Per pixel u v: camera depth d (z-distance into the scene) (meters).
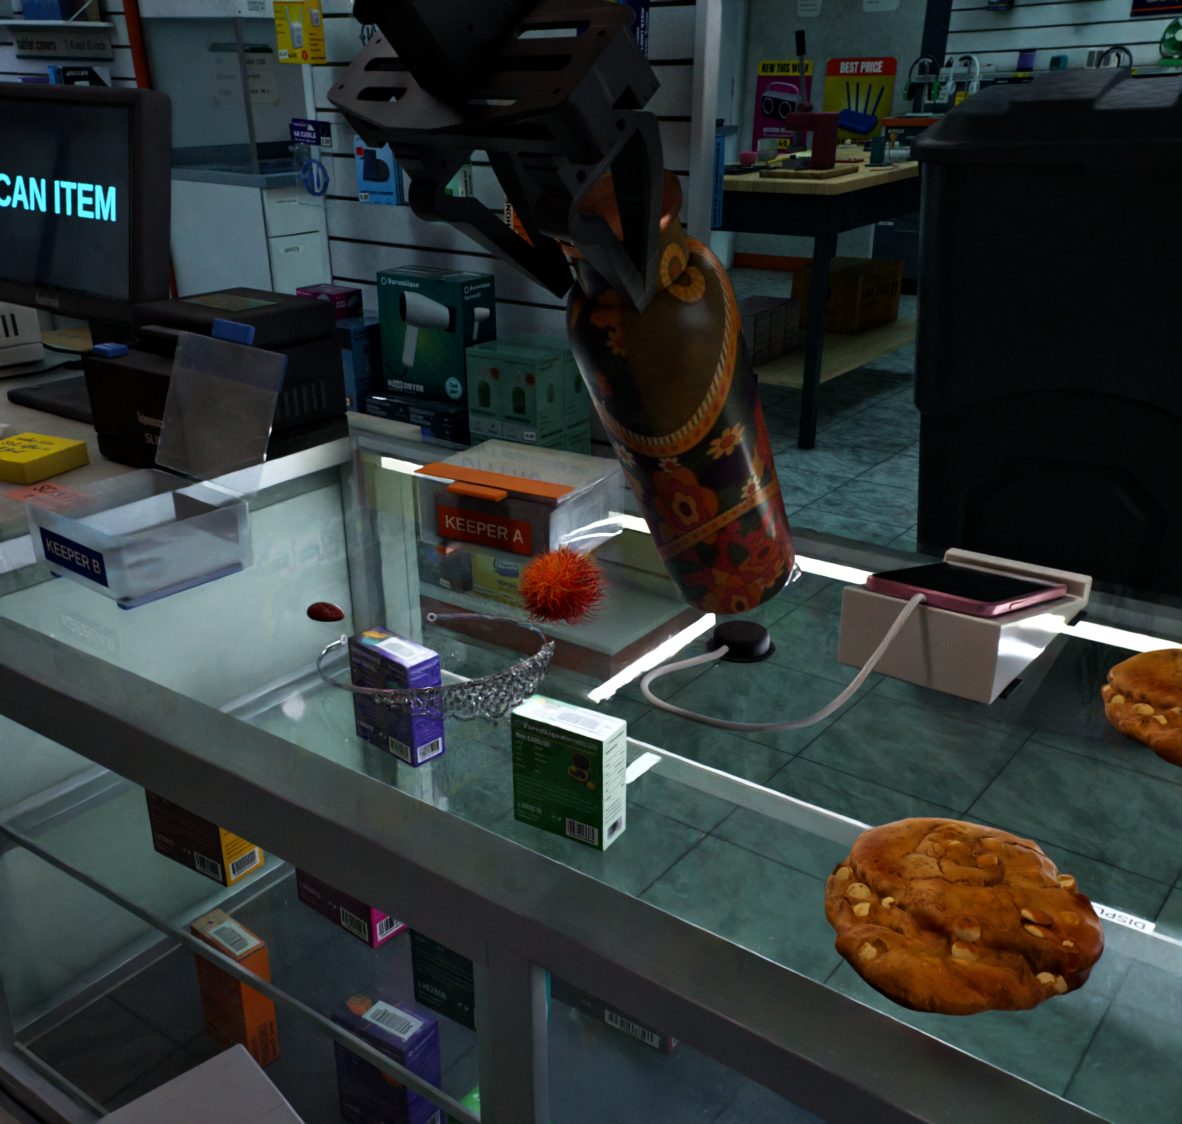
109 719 0.702
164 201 1.236
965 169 2.048
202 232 4.558
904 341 4.875
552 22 0.423
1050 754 2.443
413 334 2.844
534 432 2.664
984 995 0.458
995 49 6.695
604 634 2.740
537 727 0.944
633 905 0.535
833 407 4.834
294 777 0.635
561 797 0.956
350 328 2.911
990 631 0.660
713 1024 0.479
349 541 1.269
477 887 0.548
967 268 2.121
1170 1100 1.664
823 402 4.906
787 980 0.492
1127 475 2.199
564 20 0.419
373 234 3.119
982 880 0.489
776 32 7.371
